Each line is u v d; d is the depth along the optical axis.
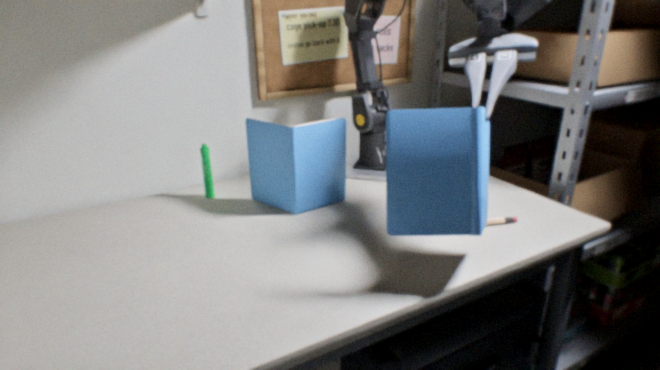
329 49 1.109
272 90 1.072
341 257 0.755
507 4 0.754
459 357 0.841
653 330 1.664
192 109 1.006
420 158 0.636
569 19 1.534
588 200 1.126
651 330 1.664
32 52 0.829
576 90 0.987
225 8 0.971
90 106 0.904
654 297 1.619
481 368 0.876
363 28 1.034
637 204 1.240
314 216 0.899
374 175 1.072
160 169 1.014
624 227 1.245
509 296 0.914
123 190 0.988
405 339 0.802
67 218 0.901
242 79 1.040
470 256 0.754
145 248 0.789
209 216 0.903
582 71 0.914
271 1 1.003
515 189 1.016
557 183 1.012
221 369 0.529
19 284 0.692
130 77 0.923
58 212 0.938
